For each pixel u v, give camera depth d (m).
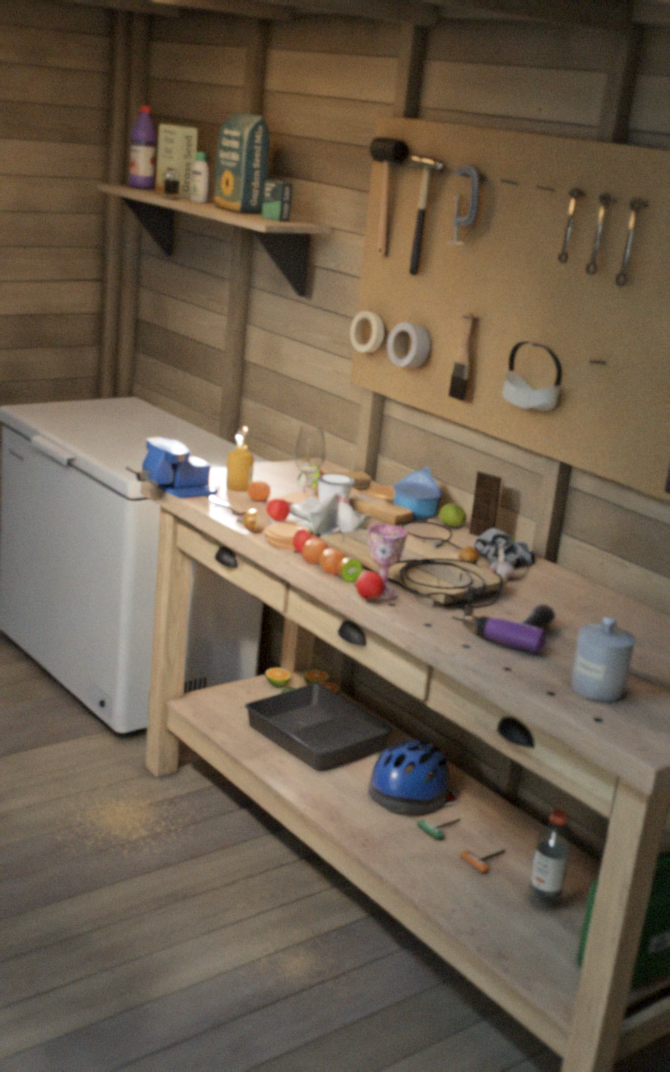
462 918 2.853
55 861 3.325
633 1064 2.821
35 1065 2.642
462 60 3.287
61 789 3.657
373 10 3.148
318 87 3.762
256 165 3.778
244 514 3.306
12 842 3.387
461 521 3.349
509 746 2.577
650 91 2.845
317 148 3.802
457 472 3.499
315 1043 2.785
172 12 4.191
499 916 2.874
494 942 2.782
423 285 3.414
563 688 2.494
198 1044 2.747
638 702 2.467
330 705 3.720
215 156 4.231
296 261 3.799
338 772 3.411
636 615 2.903
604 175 2.892
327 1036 2.809
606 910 2.408
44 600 4.213
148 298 4.692
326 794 3.299
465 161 3.232
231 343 4.211
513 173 3.109
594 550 3.145
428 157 3.290
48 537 4.126
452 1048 2.812
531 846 3.161
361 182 3.663
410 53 3.368
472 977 2.780
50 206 4.541
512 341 3.183
